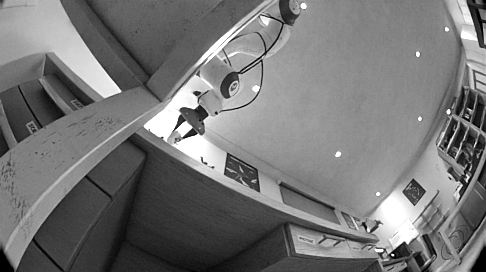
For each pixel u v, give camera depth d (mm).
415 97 1811
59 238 90
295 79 1796
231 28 168
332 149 2122
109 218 230
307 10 1505
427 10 1167
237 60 1728
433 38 1359
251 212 439
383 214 2364
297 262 373
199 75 563
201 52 177
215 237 491
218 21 164
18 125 109
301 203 1951
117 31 189
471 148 557
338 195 2460
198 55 178
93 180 210
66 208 133
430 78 1657
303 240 406
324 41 1628
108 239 260
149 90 190
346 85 1804
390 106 1885
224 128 2007
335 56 1684
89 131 88
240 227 467
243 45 597
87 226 143
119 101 133
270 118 1962
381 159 2222
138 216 469
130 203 397
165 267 566
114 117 117
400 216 1956
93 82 654
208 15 161
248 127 2002
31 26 127
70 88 303
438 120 1879
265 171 2159
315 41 1633
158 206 440
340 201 2523
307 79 1793
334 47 1646
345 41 1610
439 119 1856
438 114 1887
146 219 472
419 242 1211
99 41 162
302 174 2262
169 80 187
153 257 576
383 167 2290
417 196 1807
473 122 846
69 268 74
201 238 497
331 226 498
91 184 201
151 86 189
